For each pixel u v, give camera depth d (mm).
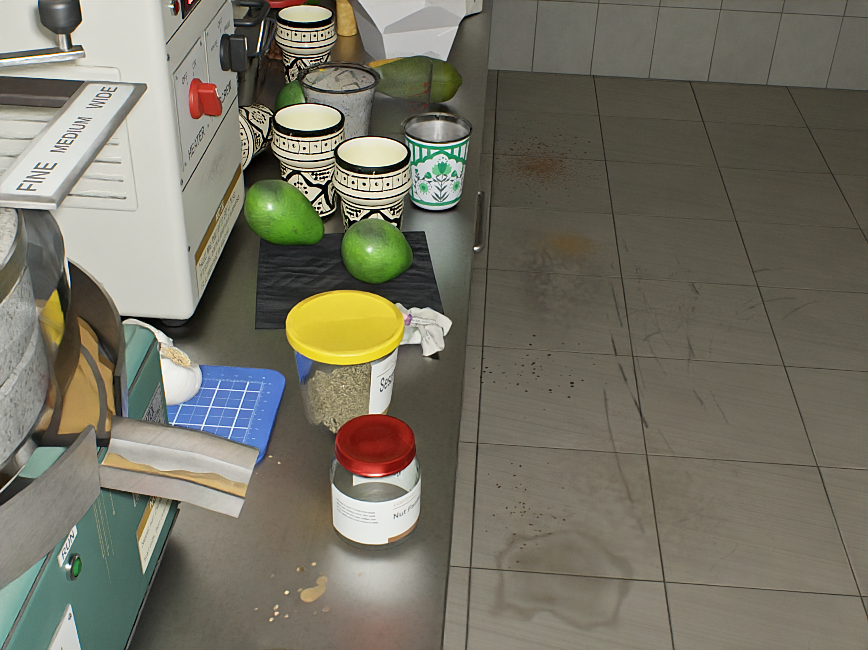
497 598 1835
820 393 2336
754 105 3640
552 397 2294
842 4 3621
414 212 1267
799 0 3623
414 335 1042
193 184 1010
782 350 2464
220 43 1058
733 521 2005
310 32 1458
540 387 2322
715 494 2064
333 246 1194
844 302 2641
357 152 1162
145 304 1031
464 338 1059
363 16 1619
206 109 982
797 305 2623
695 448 2172
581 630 1785
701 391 2328
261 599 781
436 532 841
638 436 2198
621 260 2772
